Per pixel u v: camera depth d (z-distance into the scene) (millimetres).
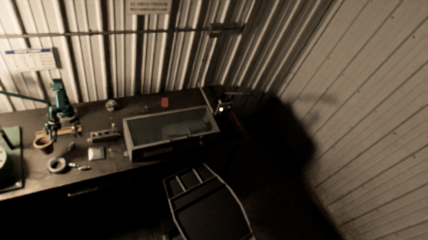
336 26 2557
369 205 2574
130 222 2606
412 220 2238
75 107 2214
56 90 1740
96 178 1964
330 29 2617
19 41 1695
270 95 3461
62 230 2428
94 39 1881
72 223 2481
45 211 2324
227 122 2445
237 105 3348
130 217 2632
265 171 3326
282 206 3099
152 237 2574
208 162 2998
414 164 2144
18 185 1740
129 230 2562
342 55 2554
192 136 2093
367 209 2594
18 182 1751
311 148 3123
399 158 2236
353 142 2611
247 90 3159
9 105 2032
